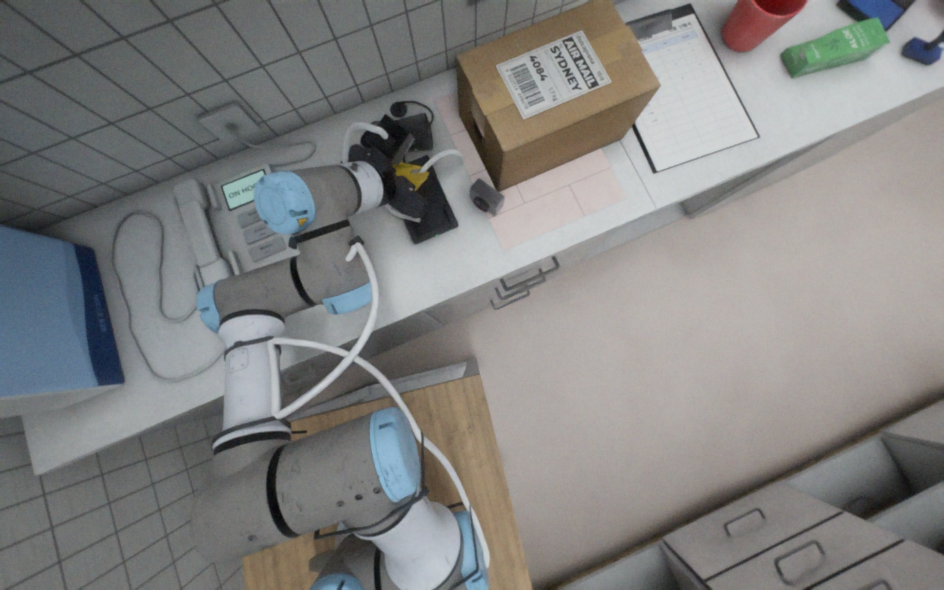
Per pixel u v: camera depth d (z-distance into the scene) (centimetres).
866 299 155.5
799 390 149.8
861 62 73.0
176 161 67.3
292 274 39.4
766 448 146.3
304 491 28.2
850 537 98.6
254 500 28.2
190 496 94.8
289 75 60.3
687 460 145.8
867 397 149.1
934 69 72.7
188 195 62.4
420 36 63.6
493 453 62.2
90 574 68.5
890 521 105.3
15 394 48.7
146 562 78.5
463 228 68.1
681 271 158.0
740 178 119.2
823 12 74.9
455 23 64.1
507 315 155.5
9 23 40.2
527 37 57.3
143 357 64.3
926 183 163.5
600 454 146.4
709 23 74.7
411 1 57.0
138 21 44.9
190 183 62.8
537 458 146.3
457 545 40.9
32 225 67.4
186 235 68.3
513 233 67.7
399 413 32.8
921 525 105.1
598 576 127.0
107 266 67.4
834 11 74.9
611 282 157.4
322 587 40.9
